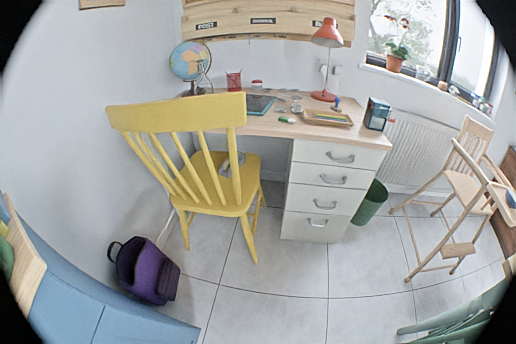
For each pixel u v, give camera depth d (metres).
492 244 0.651
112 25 0.419
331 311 0.720
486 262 0.571
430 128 0.824
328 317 0.697
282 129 0.598
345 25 0.640
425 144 0.904
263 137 1.254
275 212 1.242
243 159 0.899
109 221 0.611
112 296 0.329
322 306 0.748
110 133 0.591
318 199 0.786
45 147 0.297
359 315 0.673
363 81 0.870
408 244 0.947
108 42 0.440
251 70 0.965
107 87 0.519
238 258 0.986
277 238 1.087
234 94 0.340
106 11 0.353
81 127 0.439
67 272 0.194
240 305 0.775
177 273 0.822
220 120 0.368
